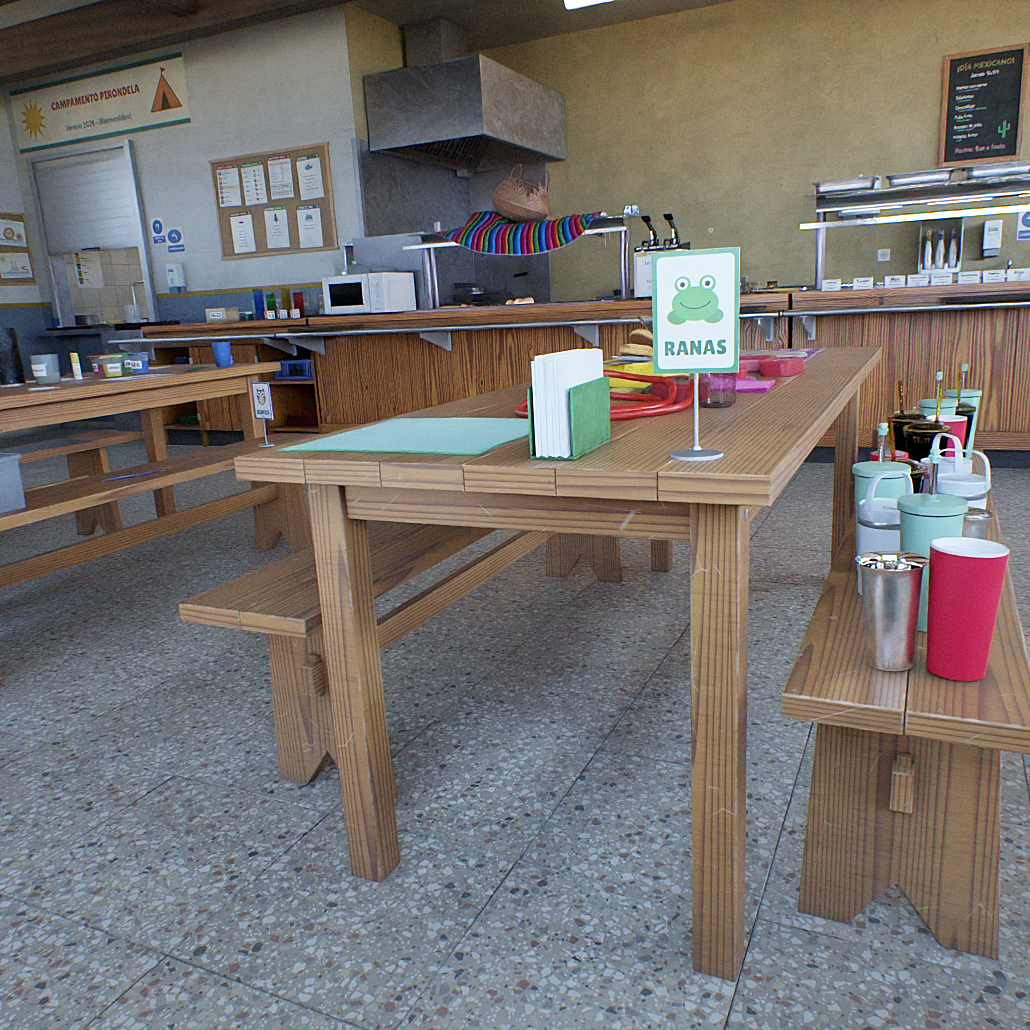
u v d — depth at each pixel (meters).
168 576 3.270
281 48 6.235
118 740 2.005
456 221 7.500
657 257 1.009
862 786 1.241
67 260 8.134
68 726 2.089
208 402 6.389
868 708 1.024
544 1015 1.168
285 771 1.785
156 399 3.167
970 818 1.186
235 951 1.318
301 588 1.574
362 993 1.223
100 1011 1.217
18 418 2.692
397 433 1.371
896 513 1.306
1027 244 6.009
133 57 6.811
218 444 6.520
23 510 2.384
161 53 6.689
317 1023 1.177
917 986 1.182
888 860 1.251
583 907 1.371
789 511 3.714
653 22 6.688
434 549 1.782
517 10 6.354
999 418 4.234
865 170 6.319
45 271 7.798
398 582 1.662
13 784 1.837
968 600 1.035
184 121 6.736
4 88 7.473
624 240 5.169
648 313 4.832
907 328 4.311
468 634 2.531
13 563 2.481
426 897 1.414
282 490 3.446
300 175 6.403
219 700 2.186
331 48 6.067
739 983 1.204
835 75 6.255
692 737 1.139
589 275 7.386
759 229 6.723
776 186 6.598
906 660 1.101
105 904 1.441
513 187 5.324
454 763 1.823
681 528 1.086
